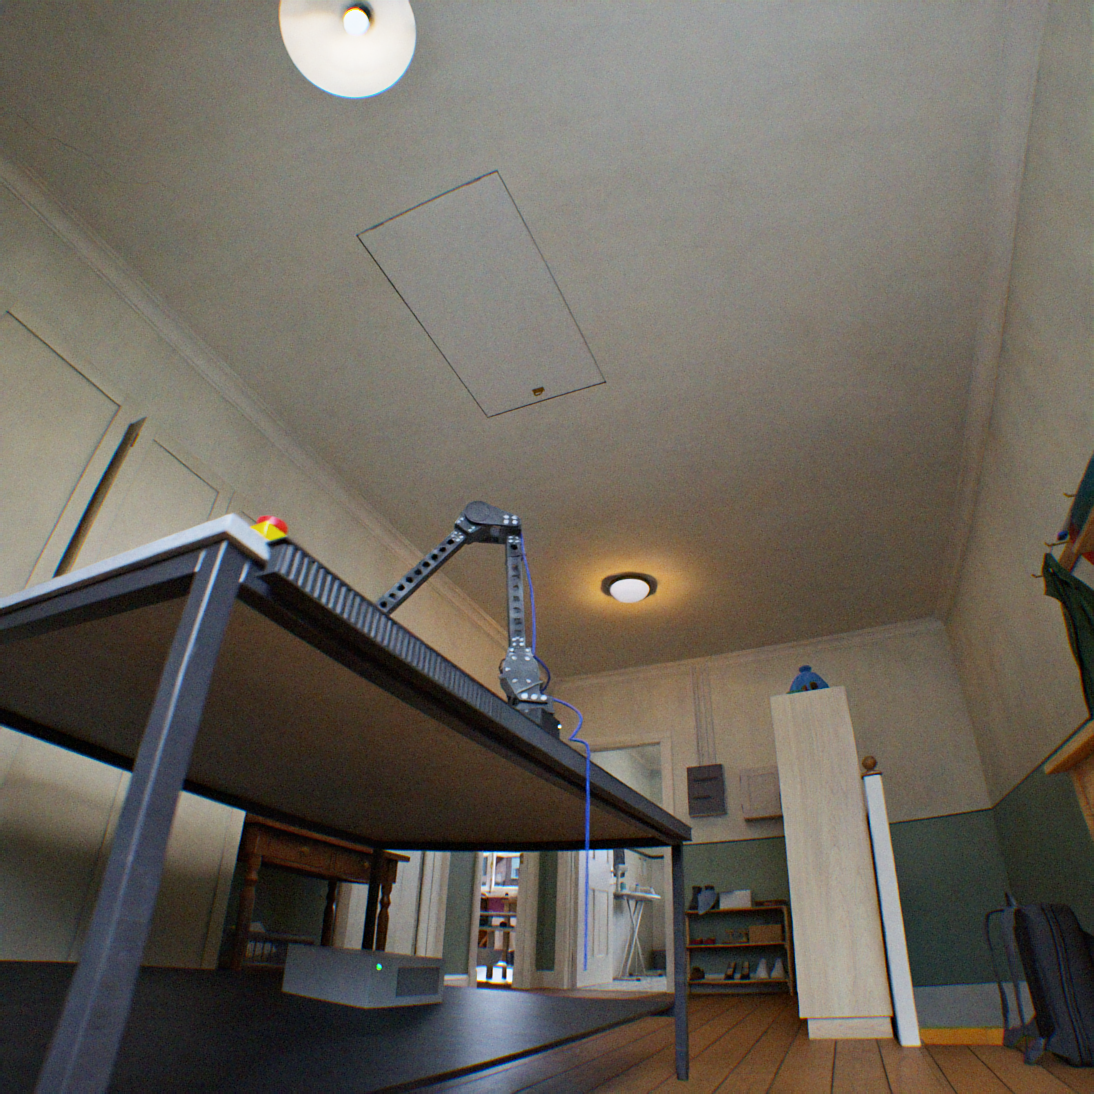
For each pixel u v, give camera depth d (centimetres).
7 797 137.8
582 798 135.9
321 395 310.9
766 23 167.3
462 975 373.5
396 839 235.0
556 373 296.4
